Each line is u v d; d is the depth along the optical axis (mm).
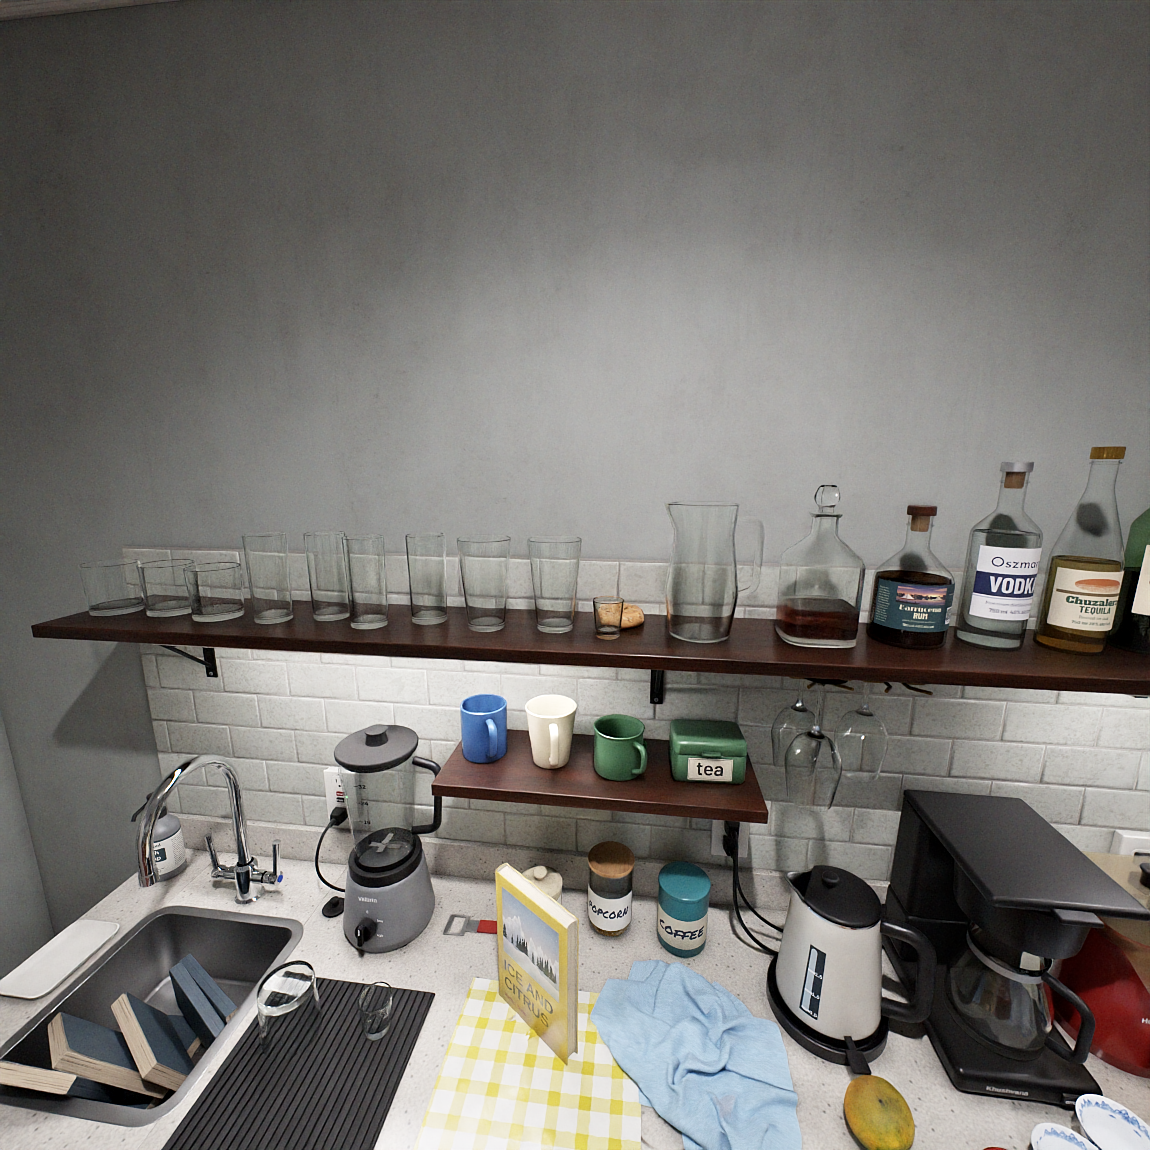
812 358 863
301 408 989
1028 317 814
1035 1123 715
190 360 998
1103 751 924
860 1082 710
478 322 918
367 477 1000
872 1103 684
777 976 870
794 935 830
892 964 942
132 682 1165
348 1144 684
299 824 1178
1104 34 734
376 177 891
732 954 960
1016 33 746
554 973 765
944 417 856
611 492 948
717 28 789
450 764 933
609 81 820
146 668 1142
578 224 867
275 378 984
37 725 1223
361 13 844
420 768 1106
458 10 826
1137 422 824
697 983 880
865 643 818
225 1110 722
